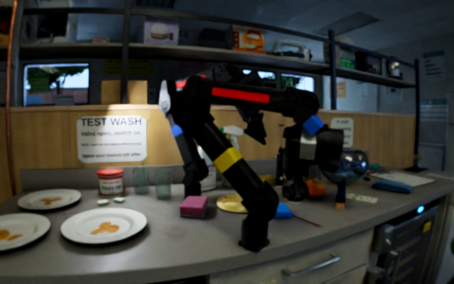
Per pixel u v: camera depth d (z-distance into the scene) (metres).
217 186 1.037
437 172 1.449
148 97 5.007
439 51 3.336
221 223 0.655
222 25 3.942
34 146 0.862
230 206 0.744
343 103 5.783
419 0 2.355
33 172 0.847
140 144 1.019
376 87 4.791
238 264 0.492
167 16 1.086
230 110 1.151
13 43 0.798
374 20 3.235
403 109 4.186
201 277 0.557
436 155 3.081
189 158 0.829
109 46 1.035
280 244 0.529
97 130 0.952
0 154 0.808
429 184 0.911
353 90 5.440
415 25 3.112
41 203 0.704
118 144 0.986
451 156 2.731
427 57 3.580
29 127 0.850
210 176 0.976
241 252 0.498
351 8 2.942
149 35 1.101
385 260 0.823
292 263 0.578
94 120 0.944
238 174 0.506
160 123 1.044
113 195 0.844
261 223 0.485
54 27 0.956
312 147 0.448
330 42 1.435
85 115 0.931
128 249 0.492
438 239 0.971
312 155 0.462
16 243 0.417
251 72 0.699
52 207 0.650
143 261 0.450
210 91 0.512
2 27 0.840
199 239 0.559
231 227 0.629
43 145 0.876
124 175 0.984
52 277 0.361
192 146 0.847
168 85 0.847
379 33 3.721
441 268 1.010
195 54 1.260
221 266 0.479
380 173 1.164
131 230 0.555
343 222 0.624
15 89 0.823
